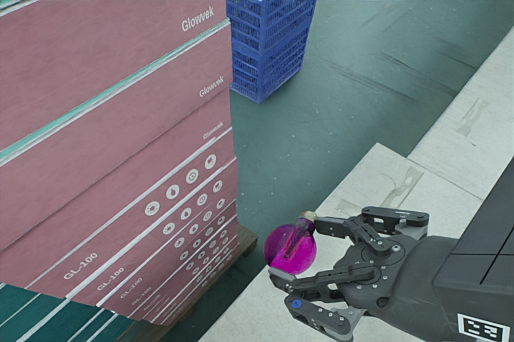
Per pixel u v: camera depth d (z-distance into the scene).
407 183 0.550
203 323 1.136
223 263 1.063
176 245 0.627
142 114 0.320
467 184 0.550
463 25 2.073
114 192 0.376
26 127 0.240
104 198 0.369
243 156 1.516
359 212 0.521
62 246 0.366
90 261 0.434
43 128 0.251
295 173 1.469
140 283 0.605
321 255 0.483
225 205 0.707
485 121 0.626
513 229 0.071
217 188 0.598
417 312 0.136
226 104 0.444
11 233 0.287
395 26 2.060
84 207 0.352
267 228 1.327
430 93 1.747
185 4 0.276
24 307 0.528
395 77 1.810
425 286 0.131
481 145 0.595
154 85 0.307
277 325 0.432
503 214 0.078
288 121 1.632
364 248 0.195
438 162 0.574
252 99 1.688
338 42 1.970
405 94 1.741
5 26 0.189
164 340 1.107
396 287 0.143
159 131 0.357
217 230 0.782
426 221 0.186
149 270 0.600
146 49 0.276
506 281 0.062
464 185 0.549
